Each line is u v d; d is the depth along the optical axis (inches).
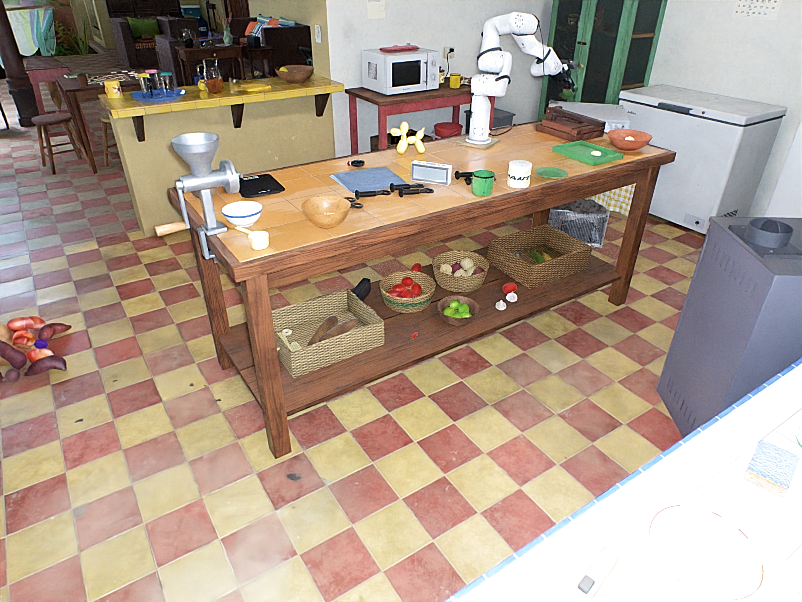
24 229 154.85
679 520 33.70
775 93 148.68
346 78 162.29
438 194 84.89
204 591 66.65
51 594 66.18
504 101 199.87
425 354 94.47
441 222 79.18
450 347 97.00
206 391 97.41
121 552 70.92
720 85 159.81
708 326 81.63
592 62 174.53
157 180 145.68
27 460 83.77
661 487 36.89
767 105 145.03
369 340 94.42
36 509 76.35
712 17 156.40
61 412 92.64
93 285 128.57
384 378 100.80
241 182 86.74
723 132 139.55
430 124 186.30
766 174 156.31
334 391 86.21
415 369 103.07
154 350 107.46
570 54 199.69
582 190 97.59
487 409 94.05
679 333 90.46
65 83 187.24
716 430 41.42
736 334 74.53
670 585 31.09
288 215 77.50
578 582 29.97
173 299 123.57
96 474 81.60
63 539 72.45
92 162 192.91
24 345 104.55
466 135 113.69
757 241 71.89
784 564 32.23
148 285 128.77
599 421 91.78
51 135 209.63
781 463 37.06
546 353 107.60
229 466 83.06
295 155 164.20
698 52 162.31
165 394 96.66
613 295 122.28
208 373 101.64
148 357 105.57
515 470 82.83
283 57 356.65
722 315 77.99
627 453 85.86
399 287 109.56
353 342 92.53
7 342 105.81
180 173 148.15
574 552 32.78
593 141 110.54
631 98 157.93
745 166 145.03
